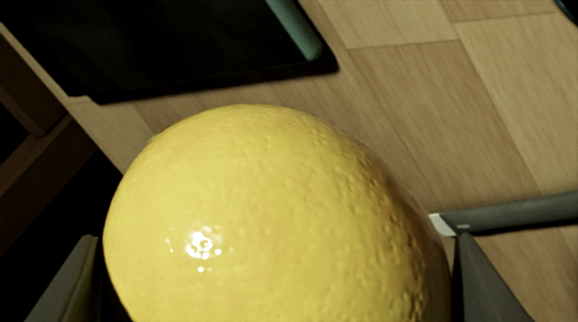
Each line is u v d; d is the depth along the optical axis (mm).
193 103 394
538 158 316
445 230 368
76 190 2353
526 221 334
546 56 281
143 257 168
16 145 2320
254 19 316
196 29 336
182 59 355
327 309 160
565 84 286
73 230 2561
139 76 378
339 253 162
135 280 169
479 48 291
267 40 321
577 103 289
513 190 335
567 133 301
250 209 163
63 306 163
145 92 406
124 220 174
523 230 350
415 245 172
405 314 167
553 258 355
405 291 167
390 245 168
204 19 330
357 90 335
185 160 171
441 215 361
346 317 161
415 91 321
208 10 325
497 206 340
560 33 272
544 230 344
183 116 406
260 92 365
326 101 349
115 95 420
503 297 166
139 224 170
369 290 163
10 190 671
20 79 682
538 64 285
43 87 694
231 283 161
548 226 341
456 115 320
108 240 179
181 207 166
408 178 361
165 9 336
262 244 161
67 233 2599
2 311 3128
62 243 2674
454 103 316
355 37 315
